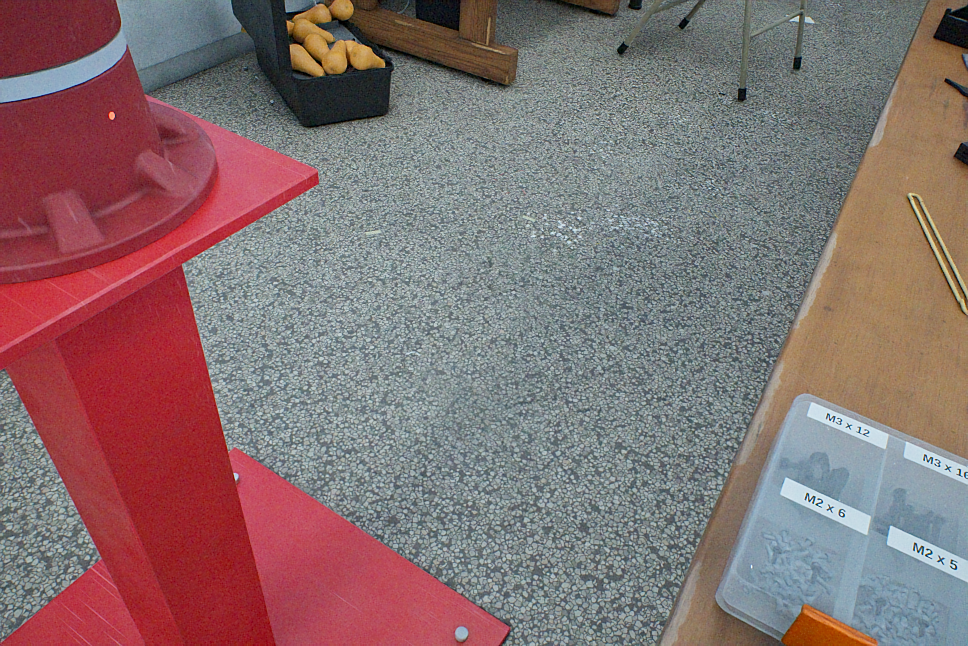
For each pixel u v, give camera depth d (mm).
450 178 1924
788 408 384
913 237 519
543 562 1108
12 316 364
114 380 508
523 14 2898
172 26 2145
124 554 656
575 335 1499
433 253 1672
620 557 1125
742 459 357
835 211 1944
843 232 517
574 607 1058
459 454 1249
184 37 2196
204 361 579
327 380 1354
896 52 2890
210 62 2310
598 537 1148
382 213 1778
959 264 498
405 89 2306
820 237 1844
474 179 1929
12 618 987
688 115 2318
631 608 1064
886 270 486
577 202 1882
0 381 1294
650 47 2733
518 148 2073
